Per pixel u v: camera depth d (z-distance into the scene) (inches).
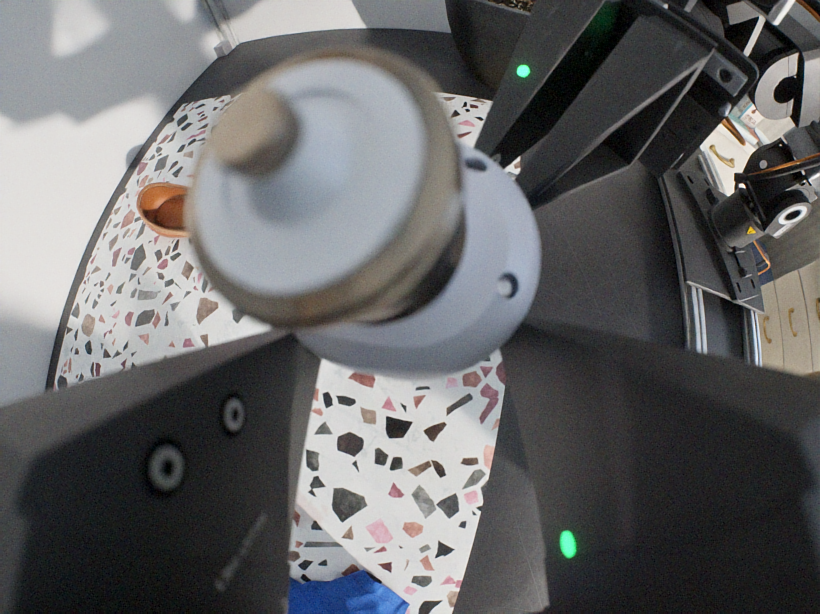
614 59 2.29
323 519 8.15
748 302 8.77
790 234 29.41
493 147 3.70
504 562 7.63
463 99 12.98
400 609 6.95
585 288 10.13
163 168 12.53
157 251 10.97
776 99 2.54
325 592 6.89
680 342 9.45
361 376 9.41
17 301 7.20
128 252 11.08
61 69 5.43
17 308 7.23
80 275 10.97
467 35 10.06
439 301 2.38
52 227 8.77
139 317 10.12
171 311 10.15
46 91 5.28
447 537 7.95
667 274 10.27
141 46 9.53
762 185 5.79
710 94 2.36
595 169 4.07
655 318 9.75
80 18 4.57
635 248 10.60
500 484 8.42
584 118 2.85
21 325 7.56
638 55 2.09
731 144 17.08
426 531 8.02
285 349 2.73
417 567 7.66
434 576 7.55
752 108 13.37
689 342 9.10
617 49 2.21
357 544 7.91
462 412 9.05
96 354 9.67
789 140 3.95
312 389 3.46
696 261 9.33
